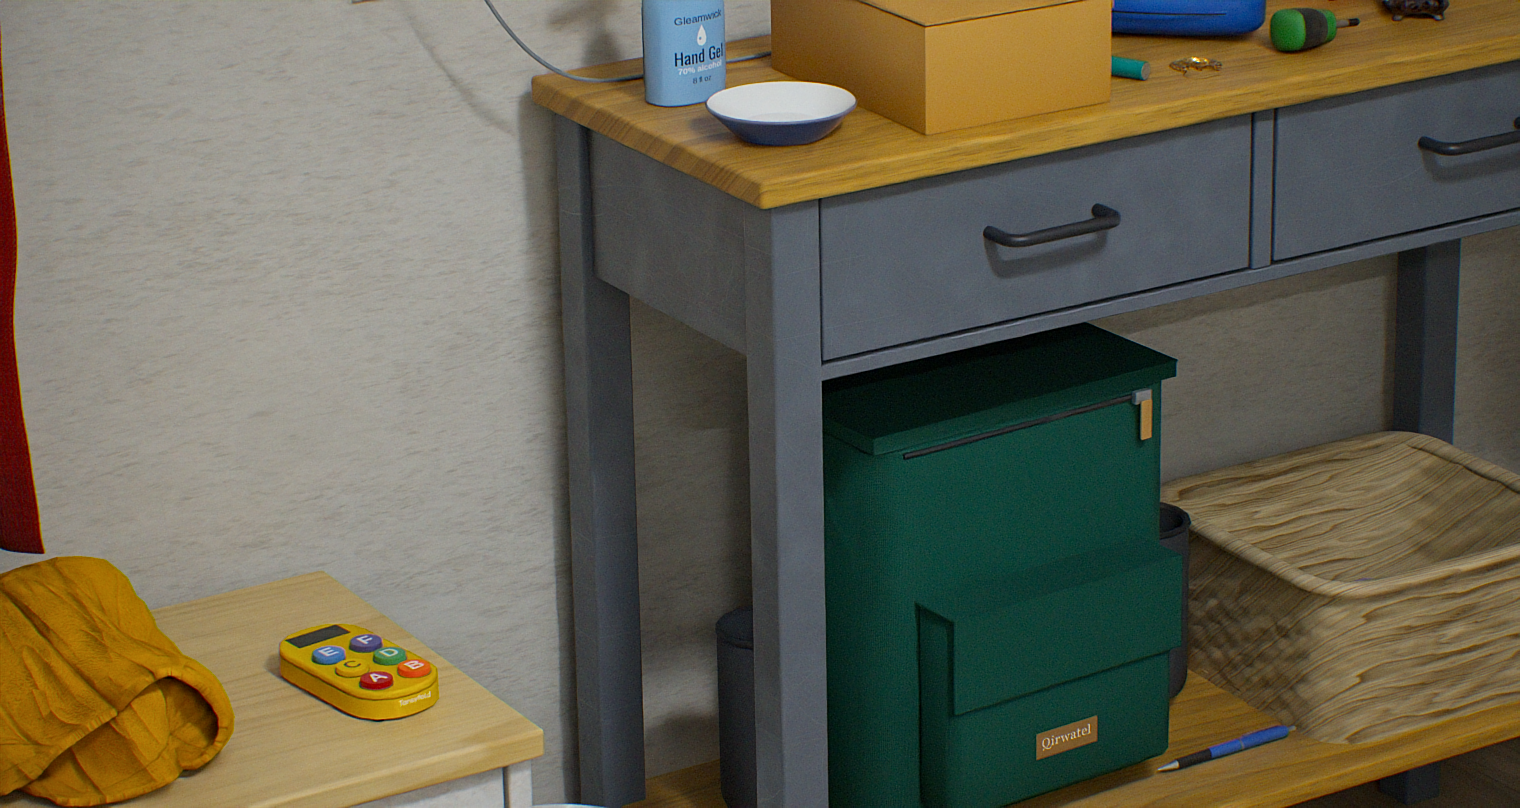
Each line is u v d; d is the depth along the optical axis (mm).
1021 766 3217
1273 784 3322
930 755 3200
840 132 2963
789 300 2909
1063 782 3248
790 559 2974
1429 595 3362
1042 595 3175
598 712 3272
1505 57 3185
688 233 3004
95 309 3014
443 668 2968
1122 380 3233
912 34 2940
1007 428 3175
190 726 2806
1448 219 3224
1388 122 3163
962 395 3191
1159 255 3080
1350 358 3679
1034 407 3188
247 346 3088
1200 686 3507
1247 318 3602
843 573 3173
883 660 3179
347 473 3166
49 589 2842
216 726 2818
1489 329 3759
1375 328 3685
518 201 3177
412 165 3119
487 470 3232
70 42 2943
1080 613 3202
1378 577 3664
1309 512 3616
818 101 2984
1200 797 3301
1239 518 3578
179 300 3048
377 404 3162
